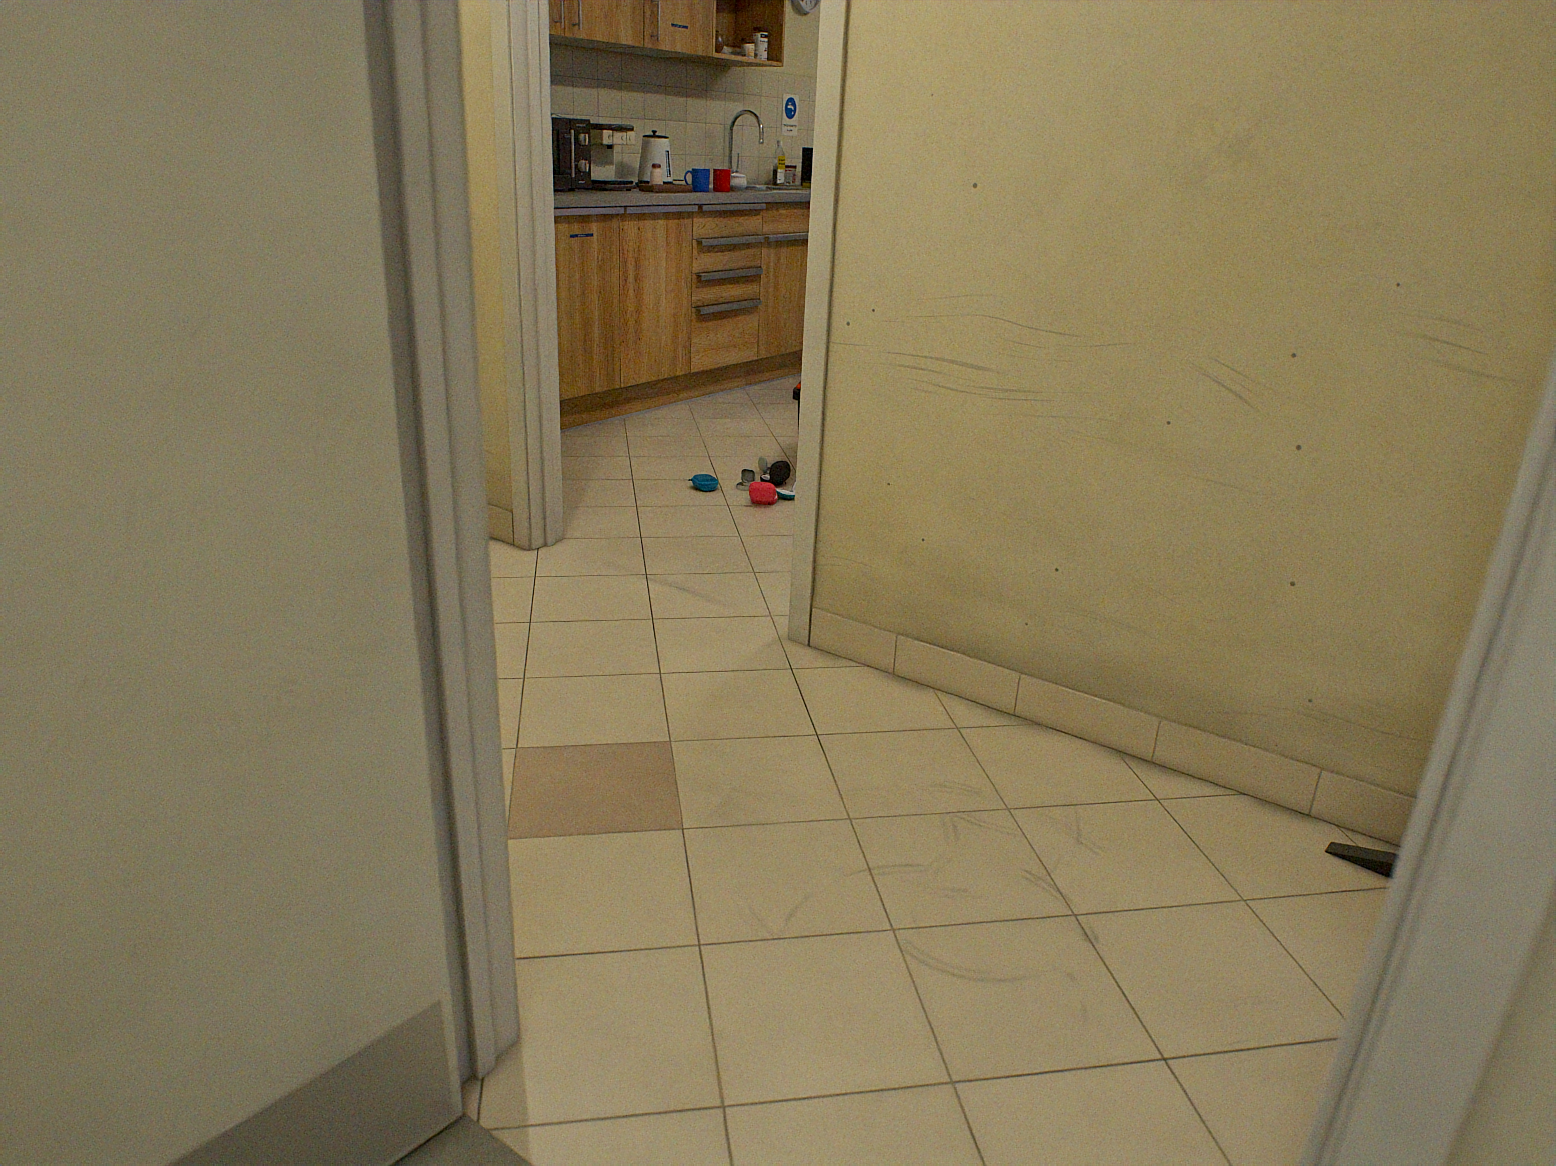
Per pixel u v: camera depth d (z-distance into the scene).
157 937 0.941
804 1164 1.277
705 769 2.078
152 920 0.933
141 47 0.746
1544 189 1.553
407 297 1.007
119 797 0.882
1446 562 1.769
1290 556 1.912
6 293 0.726
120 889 0.904
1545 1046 0.567
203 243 0.814
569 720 2.228
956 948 1.641
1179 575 2.039
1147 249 1.905
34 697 0.811
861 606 2.495
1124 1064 1.443
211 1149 1.043
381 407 0.967
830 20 2.114
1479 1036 0.572
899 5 2.037
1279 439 1.867
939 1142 1.314
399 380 1.026
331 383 0.925
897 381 2.273
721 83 5.340
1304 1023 1.522
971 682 2.368
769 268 5.098
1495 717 0.528
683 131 5.210
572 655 2.505
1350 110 1.666
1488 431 1.682
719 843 1.861
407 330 1.019
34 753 0.822
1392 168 1.656
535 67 2.682
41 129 0.715
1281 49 1.697
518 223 2.784
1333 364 1.784
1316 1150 0.712
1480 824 0.544
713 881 1.764
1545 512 0.500
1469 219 1.617
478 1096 1.346
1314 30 1.663
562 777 2.029
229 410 0.865
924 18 2.017
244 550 0.907
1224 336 1.872
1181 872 1.840
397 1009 1.180
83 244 0.753
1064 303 2.019
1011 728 2.279
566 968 1.563
